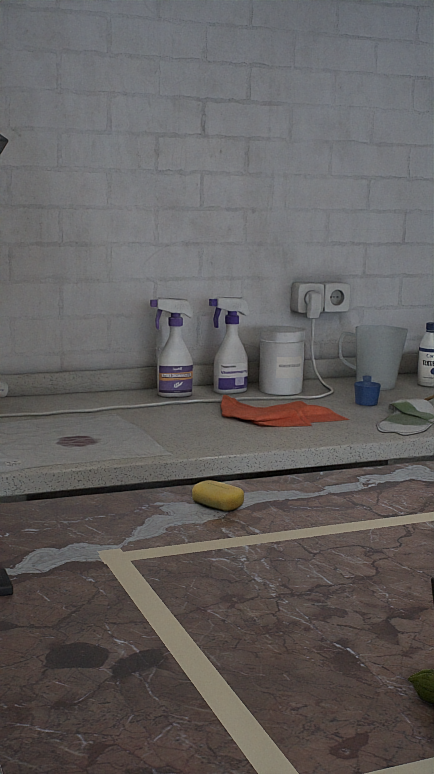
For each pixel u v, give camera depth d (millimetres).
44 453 1665
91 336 2166
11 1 1959
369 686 958
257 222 2261
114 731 869
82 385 2162
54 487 1572
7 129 2007
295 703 923
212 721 889
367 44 2273
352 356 2432
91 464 1607
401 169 2376
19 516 1427
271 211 2268
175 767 817
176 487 1583
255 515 1455
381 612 1128
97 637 1050
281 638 1057
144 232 2163
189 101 2140
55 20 1999
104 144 2089
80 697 925
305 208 2300
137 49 2074
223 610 1124
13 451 1673
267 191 2254
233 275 2265
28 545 1313
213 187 2202
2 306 2078
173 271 2207
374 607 1141
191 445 1740
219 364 2167
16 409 1989
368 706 921
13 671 972
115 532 1370
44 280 2100
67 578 1206
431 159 2402
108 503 1495
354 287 2394
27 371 2127
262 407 2015
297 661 1006
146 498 1523
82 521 1412
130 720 888
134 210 2144
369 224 2373
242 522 1423
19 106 2007
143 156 2127
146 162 2132
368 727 885
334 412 2019
